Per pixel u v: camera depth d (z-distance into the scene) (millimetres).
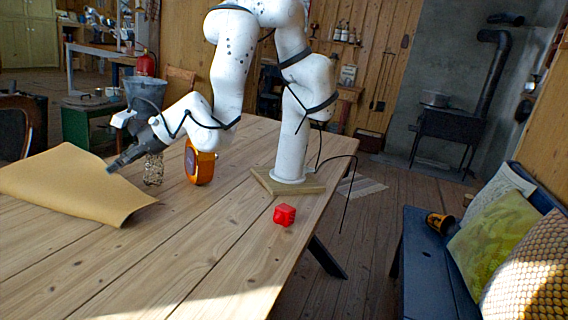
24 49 5613
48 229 726
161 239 755
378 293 1857
